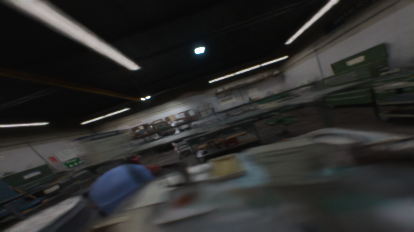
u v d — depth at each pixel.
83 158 4.019
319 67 3.037
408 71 1.615
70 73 2.110
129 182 0.901
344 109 2.520
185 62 3.020
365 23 2.009
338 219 0.242
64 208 0.805
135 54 2.178
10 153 2.773
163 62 2.731
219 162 0.676
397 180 0.098
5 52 1.430
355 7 1.985
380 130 1.359
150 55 1.745
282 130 2.393
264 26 2.556
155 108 4.654
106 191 0.800
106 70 1.771
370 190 0.117
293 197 0.321
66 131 4.007
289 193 0.338
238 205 0.351
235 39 2.716
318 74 3.172
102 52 1.227
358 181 0.127
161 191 0.562
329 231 0.227
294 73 3.866
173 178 0.660
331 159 0.278
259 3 1.891
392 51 1.904
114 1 1.258
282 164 0.345
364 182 0.122
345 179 0.141
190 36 2.129
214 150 2.100
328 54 2.730
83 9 1.234
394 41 1.840
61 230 0.669
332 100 2.756
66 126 4.082
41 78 1.478
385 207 0.107
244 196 0.140
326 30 2.487
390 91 1.856
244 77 4.480
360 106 2.392
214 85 4.514
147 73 3.002
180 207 0.415
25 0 0.687
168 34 1.951
